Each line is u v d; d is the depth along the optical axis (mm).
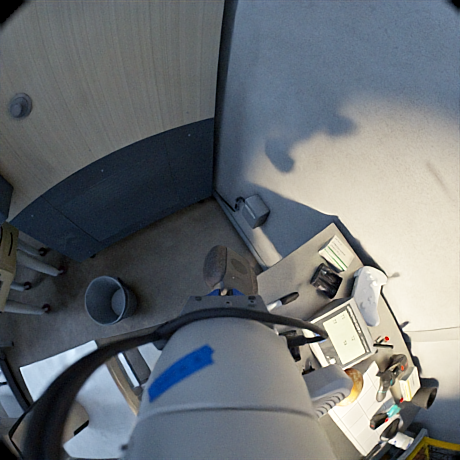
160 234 1228
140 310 998
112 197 756
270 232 902
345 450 197
